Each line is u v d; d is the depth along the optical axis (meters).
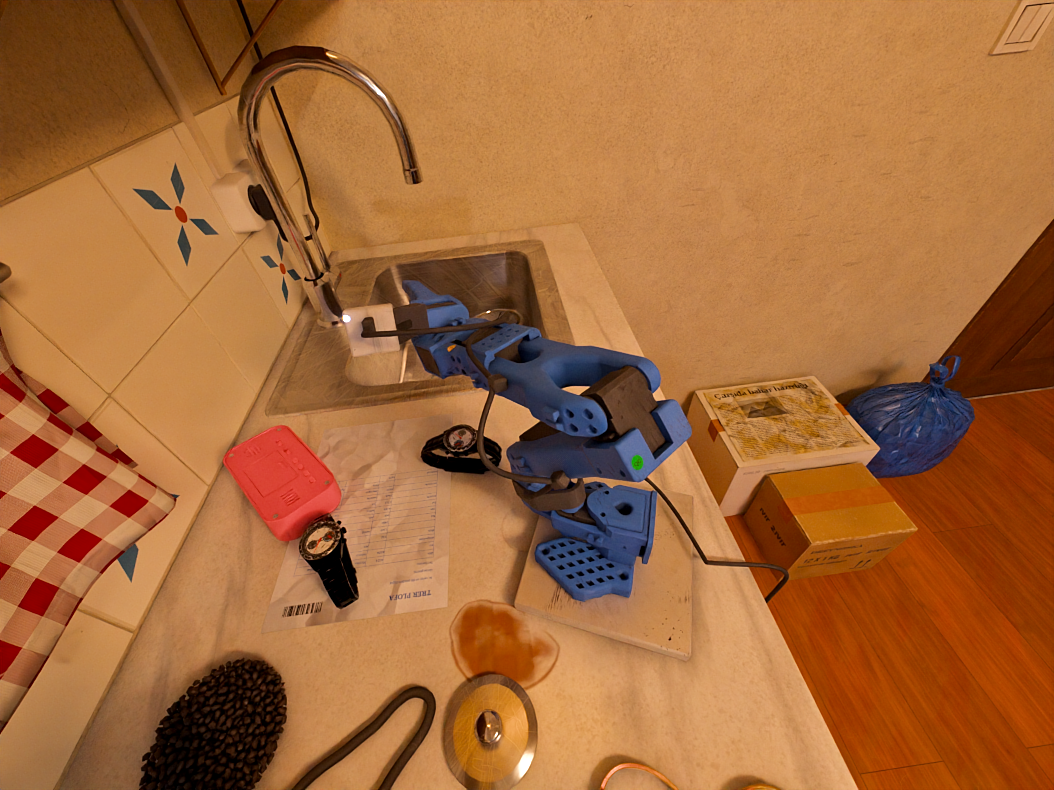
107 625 0.353
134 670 0.357
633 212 0.967
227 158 0.598
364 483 0.478
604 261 1.046
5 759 0.277
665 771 0.288
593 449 0.226
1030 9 0.771
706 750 0.294
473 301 0.935
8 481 0.241
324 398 0.583
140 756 0.315
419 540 0.423
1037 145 0.960
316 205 0.884
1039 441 1.470
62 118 0.374
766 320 1.236
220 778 0.290
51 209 0.350
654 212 0.973
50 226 0.348
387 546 0.421
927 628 1.093
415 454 0.503
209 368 0.510
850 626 1.109
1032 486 1.352
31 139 0.346
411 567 0.404
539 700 0.322
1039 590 1.137
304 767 0.304
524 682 0.331
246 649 0.363
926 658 1.047
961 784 0.887
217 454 0.505
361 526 0.439
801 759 0.288
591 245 1.013
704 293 1.145
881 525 1.053
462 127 0.814
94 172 0.393
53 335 0.339
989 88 0.867
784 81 0.819
